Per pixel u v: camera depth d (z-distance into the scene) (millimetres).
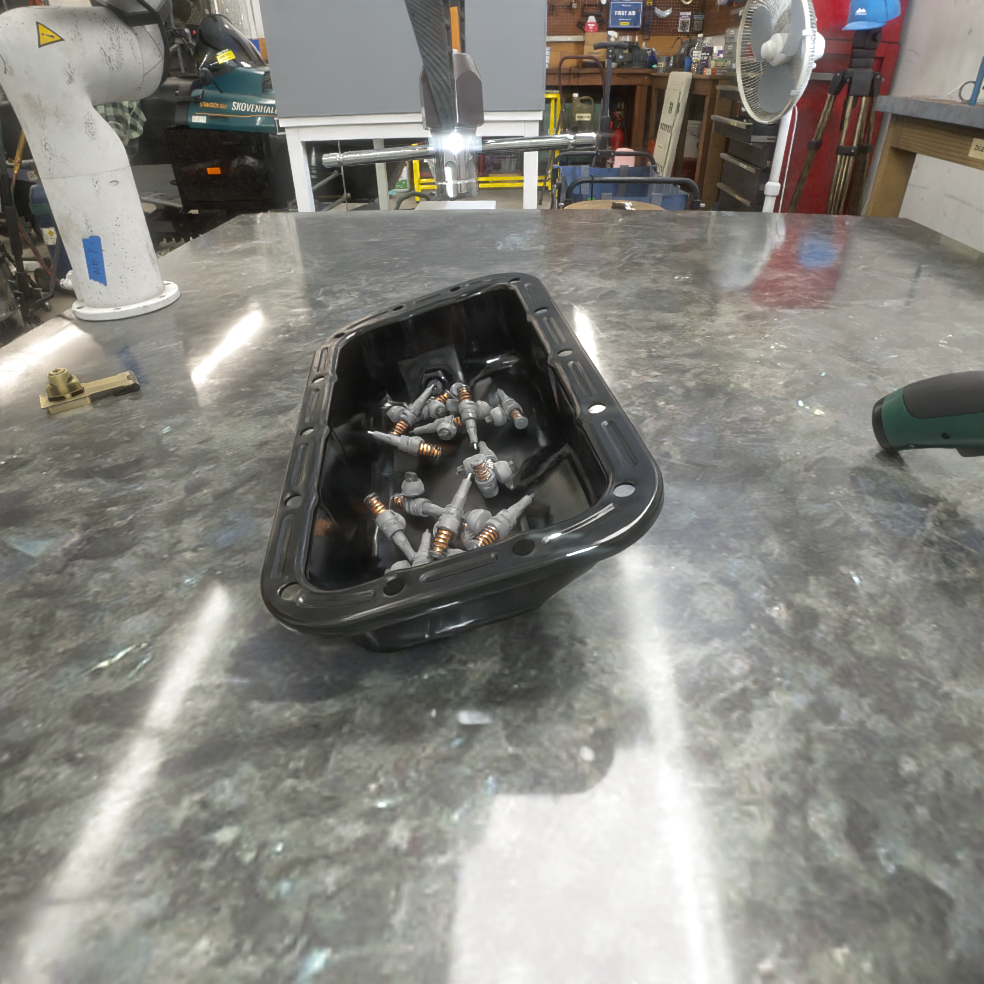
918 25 2308
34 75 551
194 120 2976
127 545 361
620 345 598
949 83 2151
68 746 251
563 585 261
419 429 437
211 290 773
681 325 641
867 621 303
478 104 267
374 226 1053
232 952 190
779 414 481
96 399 523
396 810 230
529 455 385
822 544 352
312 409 377
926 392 393
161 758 248
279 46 1538
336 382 404
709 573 334
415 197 4924
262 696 273
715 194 3687
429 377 471
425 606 225
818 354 578
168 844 219
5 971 182
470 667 286
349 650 295
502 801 233
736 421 472
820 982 180
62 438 468
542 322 378
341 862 214
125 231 669
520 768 244
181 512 387
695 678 278
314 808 231
